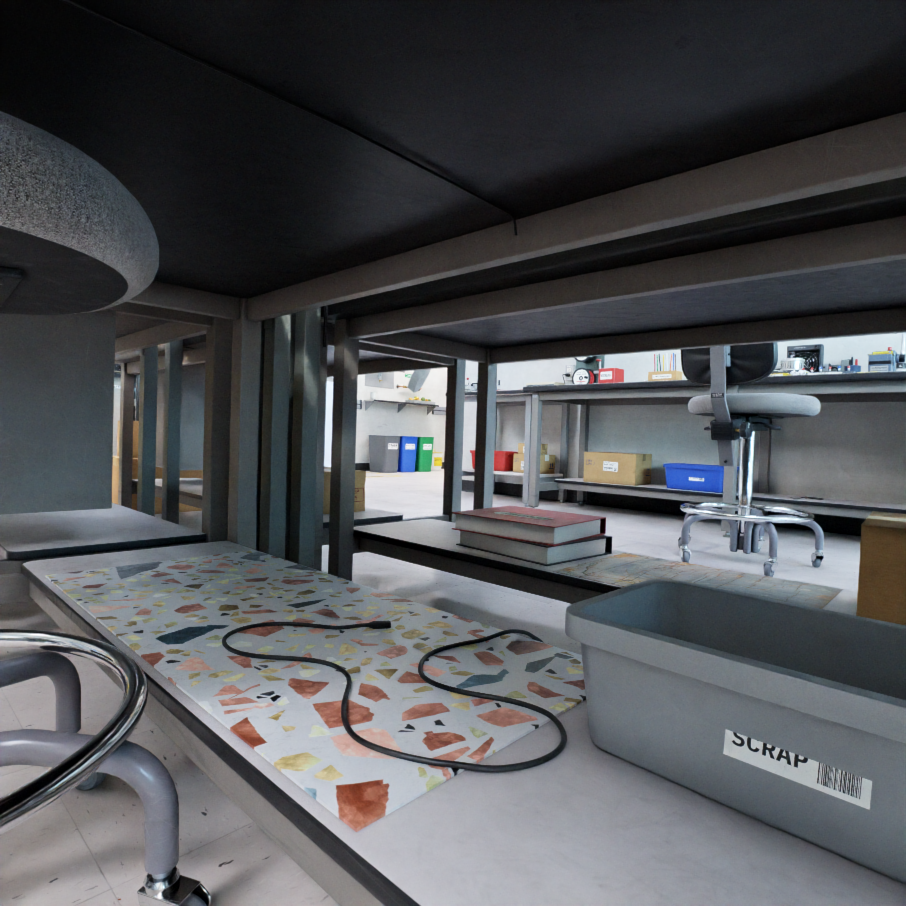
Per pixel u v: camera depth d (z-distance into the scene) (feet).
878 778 1.146
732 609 1.889
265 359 4.897
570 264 3.385
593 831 1.293
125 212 1.441
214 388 4.836
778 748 1.281
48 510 4.155
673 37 1.438
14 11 1.397
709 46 1.464
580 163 2.132
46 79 1.684
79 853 2.025
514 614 5.085
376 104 1.790
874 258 2.536
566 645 4.349
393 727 1.720
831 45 1.434
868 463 10.246
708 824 1.324
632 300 4.174
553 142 1.987
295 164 2.213
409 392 25.985
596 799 1.412
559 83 1.651
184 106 1.823
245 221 2.838
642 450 13.212
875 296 3.788
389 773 1.481
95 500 4.376
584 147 2.013
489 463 6.697
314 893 1.899
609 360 13.796
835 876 1.161
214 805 2.335
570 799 1.409
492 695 1.921
